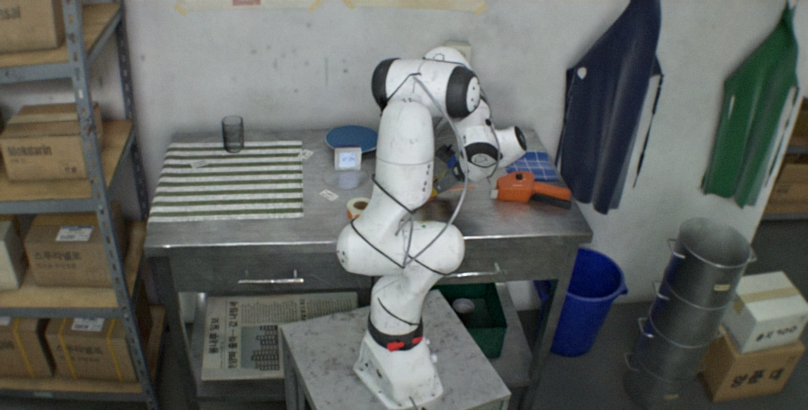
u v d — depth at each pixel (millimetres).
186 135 2182
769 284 2393
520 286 2782
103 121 2098
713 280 2044
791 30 2073
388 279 1489
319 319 1721
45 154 1758
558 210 1955
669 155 2492
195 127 2192
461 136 1720
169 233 1764
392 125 1295
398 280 1473
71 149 1760
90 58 1595
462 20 2094
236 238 1765
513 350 2370
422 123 1296
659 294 2264
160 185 1932
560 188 1981
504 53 2176
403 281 1457
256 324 2373
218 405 2358
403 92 1341
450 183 1858
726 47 2241
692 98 2354
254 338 2318
